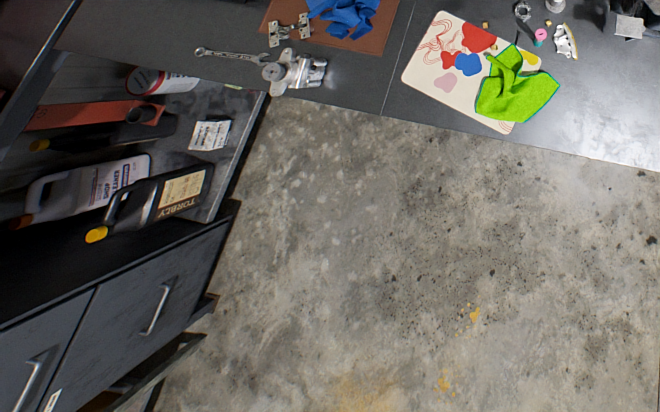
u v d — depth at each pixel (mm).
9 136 676
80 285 844
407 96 669
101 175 1094
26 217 936
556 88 678
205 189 1201
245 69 679
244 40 698
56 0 717
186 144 1263
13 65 673
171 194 1086
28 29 696
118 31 698
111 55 683
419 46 699
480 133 650
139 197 1023
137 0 720
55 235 996
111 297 903
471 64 689
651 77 690
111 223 954
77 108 769
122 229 969
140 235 1066
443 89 673
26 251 917
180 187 1114
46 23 701
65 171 1039
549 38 712
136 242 1032
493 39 707
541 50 703
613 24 724
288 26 672
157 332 1051
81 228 1046
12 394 742
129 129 1130
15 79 665
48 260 901
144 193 1027
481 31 712
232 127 1285
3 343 713
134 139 1142
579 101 673
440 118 657
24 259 889
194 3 721
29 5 712
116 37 694
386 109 661
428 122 655
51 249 940
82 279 863
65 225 1045
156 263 1008
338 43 697
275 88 583
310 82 635
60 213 994
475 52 697
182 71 676
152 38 695
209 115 1296
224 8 718
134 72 1190
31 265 875
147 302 1002
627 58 702
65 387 837
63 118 748
